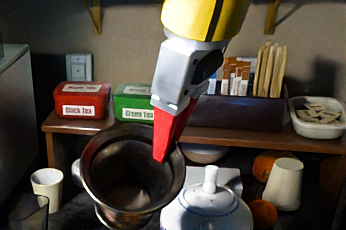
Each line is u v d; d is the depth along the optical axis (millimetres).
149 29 1170
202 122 949
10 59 998
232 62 926
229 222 786
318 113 899
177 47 444
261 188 1044
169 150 564
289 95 1132
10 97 1017
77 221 1005
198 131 940
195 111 943
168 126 518
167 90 475
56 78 1328
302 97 948
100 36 1222
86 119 1040
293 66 1097
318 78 1091
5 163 1029
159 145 554
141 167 615
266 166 1043
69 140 1176
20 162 1111
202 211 795
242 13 416
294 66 1096
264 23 1073
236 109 910
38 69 1334
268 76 905
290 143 866
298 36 1062
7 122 1017
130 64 1232
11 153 1055
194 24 419
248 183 1066
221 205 799
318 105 928
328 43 1048
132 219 606
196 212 802
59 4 1218
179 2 418
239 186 984
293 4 1034
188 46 441
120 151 600
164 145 547
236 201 808
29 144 1154
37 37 1286
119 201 651
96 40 1232
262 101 883
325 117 884
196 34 425
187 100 495
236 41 1113
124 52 1221
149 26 1166
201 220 793
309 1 1020
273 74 906
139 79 1244
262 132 911
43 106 1390
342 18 1015
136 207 644
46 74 1333
